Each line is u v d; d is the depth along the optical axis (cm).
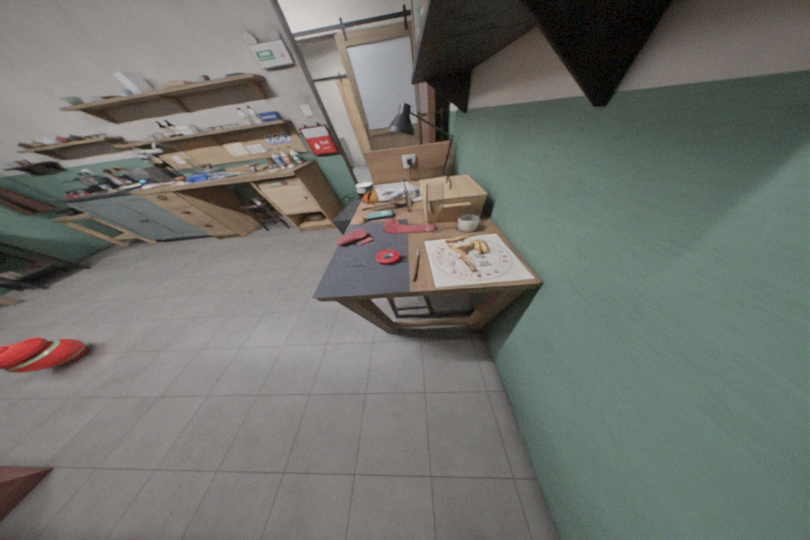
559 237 35.1
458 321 90.1
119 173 200.8
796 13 12.0
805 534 14.2
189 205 184.3
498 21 29.1
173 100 144.5
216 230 218.1
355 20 179.7
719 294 16.7
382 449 68.8
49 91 141.5
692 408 19.6
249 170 185.2
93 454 77.8
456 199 60.0
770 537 15.8
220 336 117.7
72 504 67.0
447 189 65.5
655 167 19.9
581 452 37.3
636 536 28.0
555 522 51.3
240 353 106.7
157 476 70.2
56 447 81.3
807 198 12.4
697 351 18.7
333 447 70.8
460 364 88.5
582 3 17.0
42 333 139.0
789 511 14.7
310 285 146.2
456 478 61.4
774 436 14.9
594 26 18.2
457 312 111.2
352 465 66.5
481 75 58.7
